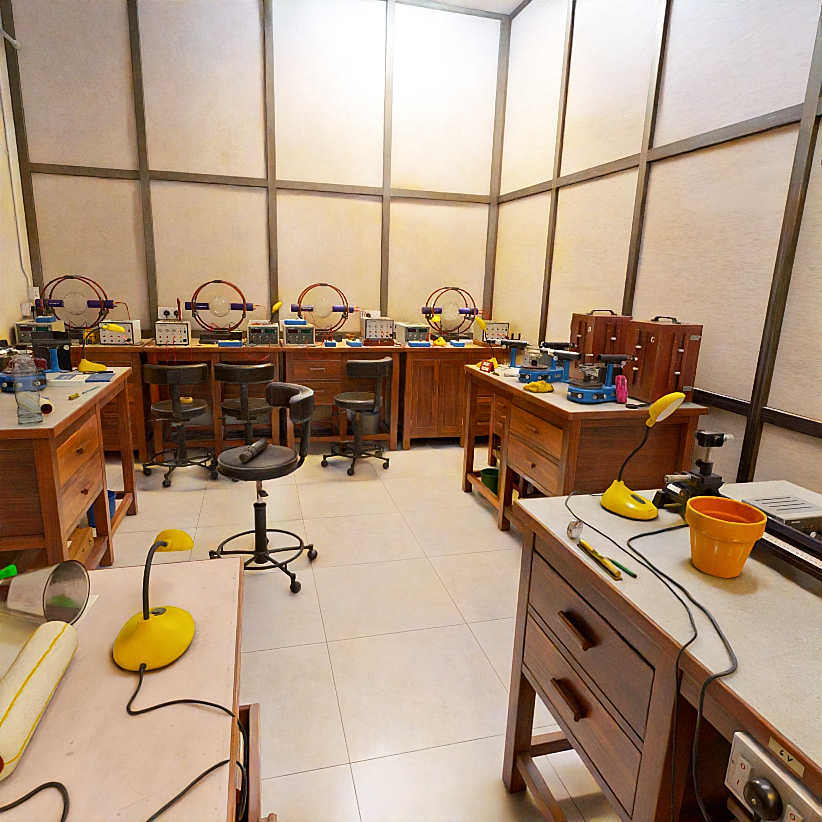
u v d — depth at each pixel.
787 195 2.329
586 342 3.201
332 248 4.857
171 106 4.310
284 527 3.292
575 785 1.673
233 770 0.658
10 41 3.878
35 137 4.138
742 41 2.551
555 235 4.180
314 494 3.797
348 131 4.672
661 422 2.696
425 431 4.833
